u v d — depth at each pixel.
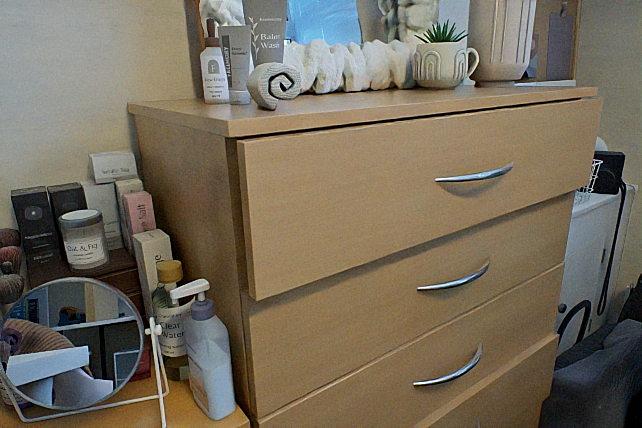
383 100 0.648
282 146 0.460
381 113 0.553
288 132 0.511
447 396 0.828
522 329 0.949
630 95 1.444
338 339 0.617
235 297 0.537
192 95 0.838
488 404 0.907
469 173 0.664
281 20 0.679
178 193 0.644
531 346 1.001
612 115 1.499
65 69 0.709
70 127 0.732
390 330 0.682
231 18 0.717
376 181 0.553
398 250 0.610
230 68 0.625
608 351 1.161
